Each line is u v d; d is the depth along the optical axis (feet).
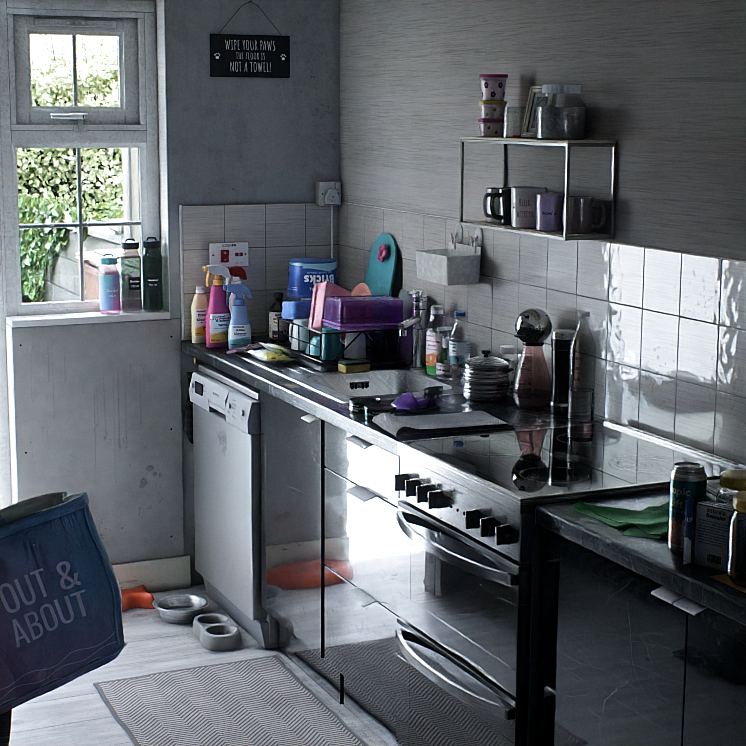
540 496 10.333
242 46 17.239
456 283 14.730
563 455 11.577
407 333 16.008
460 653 11.257
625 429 12.472
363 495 13.001
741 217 11.231
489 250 14.733
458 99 15.162
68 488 17.208
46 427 16.988
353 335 15.689
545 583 10.368
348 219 17.806
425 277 15.107
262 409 15.325
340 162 17.972
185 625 16.675
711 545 8.885
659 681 9.193
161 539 17.779
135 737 13.655
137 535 17.646
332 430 13.721
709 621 8.691
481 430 12.548
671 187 11.999
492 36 14.450
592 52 12.900
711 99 11.462
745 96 11.096
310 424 14.151
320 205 17.832
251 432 15.453
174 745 13.489
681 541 9.108
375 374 15.523
